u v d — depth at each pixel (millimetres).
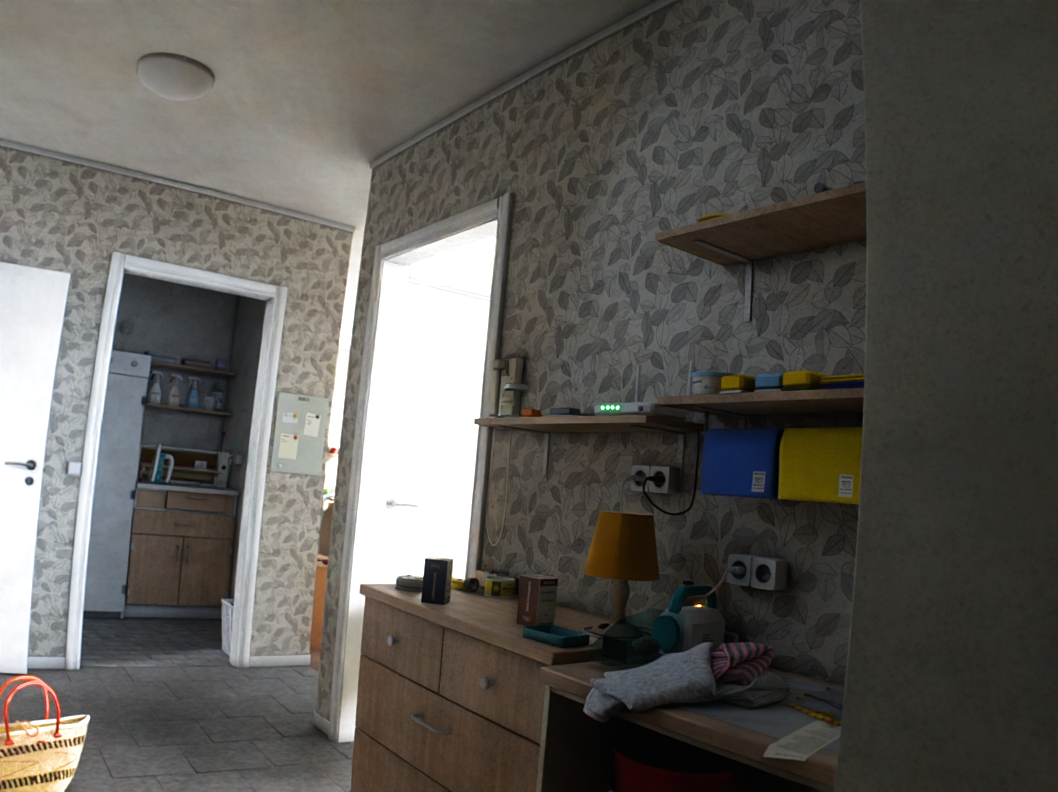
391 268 3405
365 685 2194
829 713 1225
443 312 3799
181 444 5739
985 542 772
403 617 2073
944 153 862
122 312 5509
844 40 1680
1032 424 750
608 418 1835
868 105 952
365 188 3995
